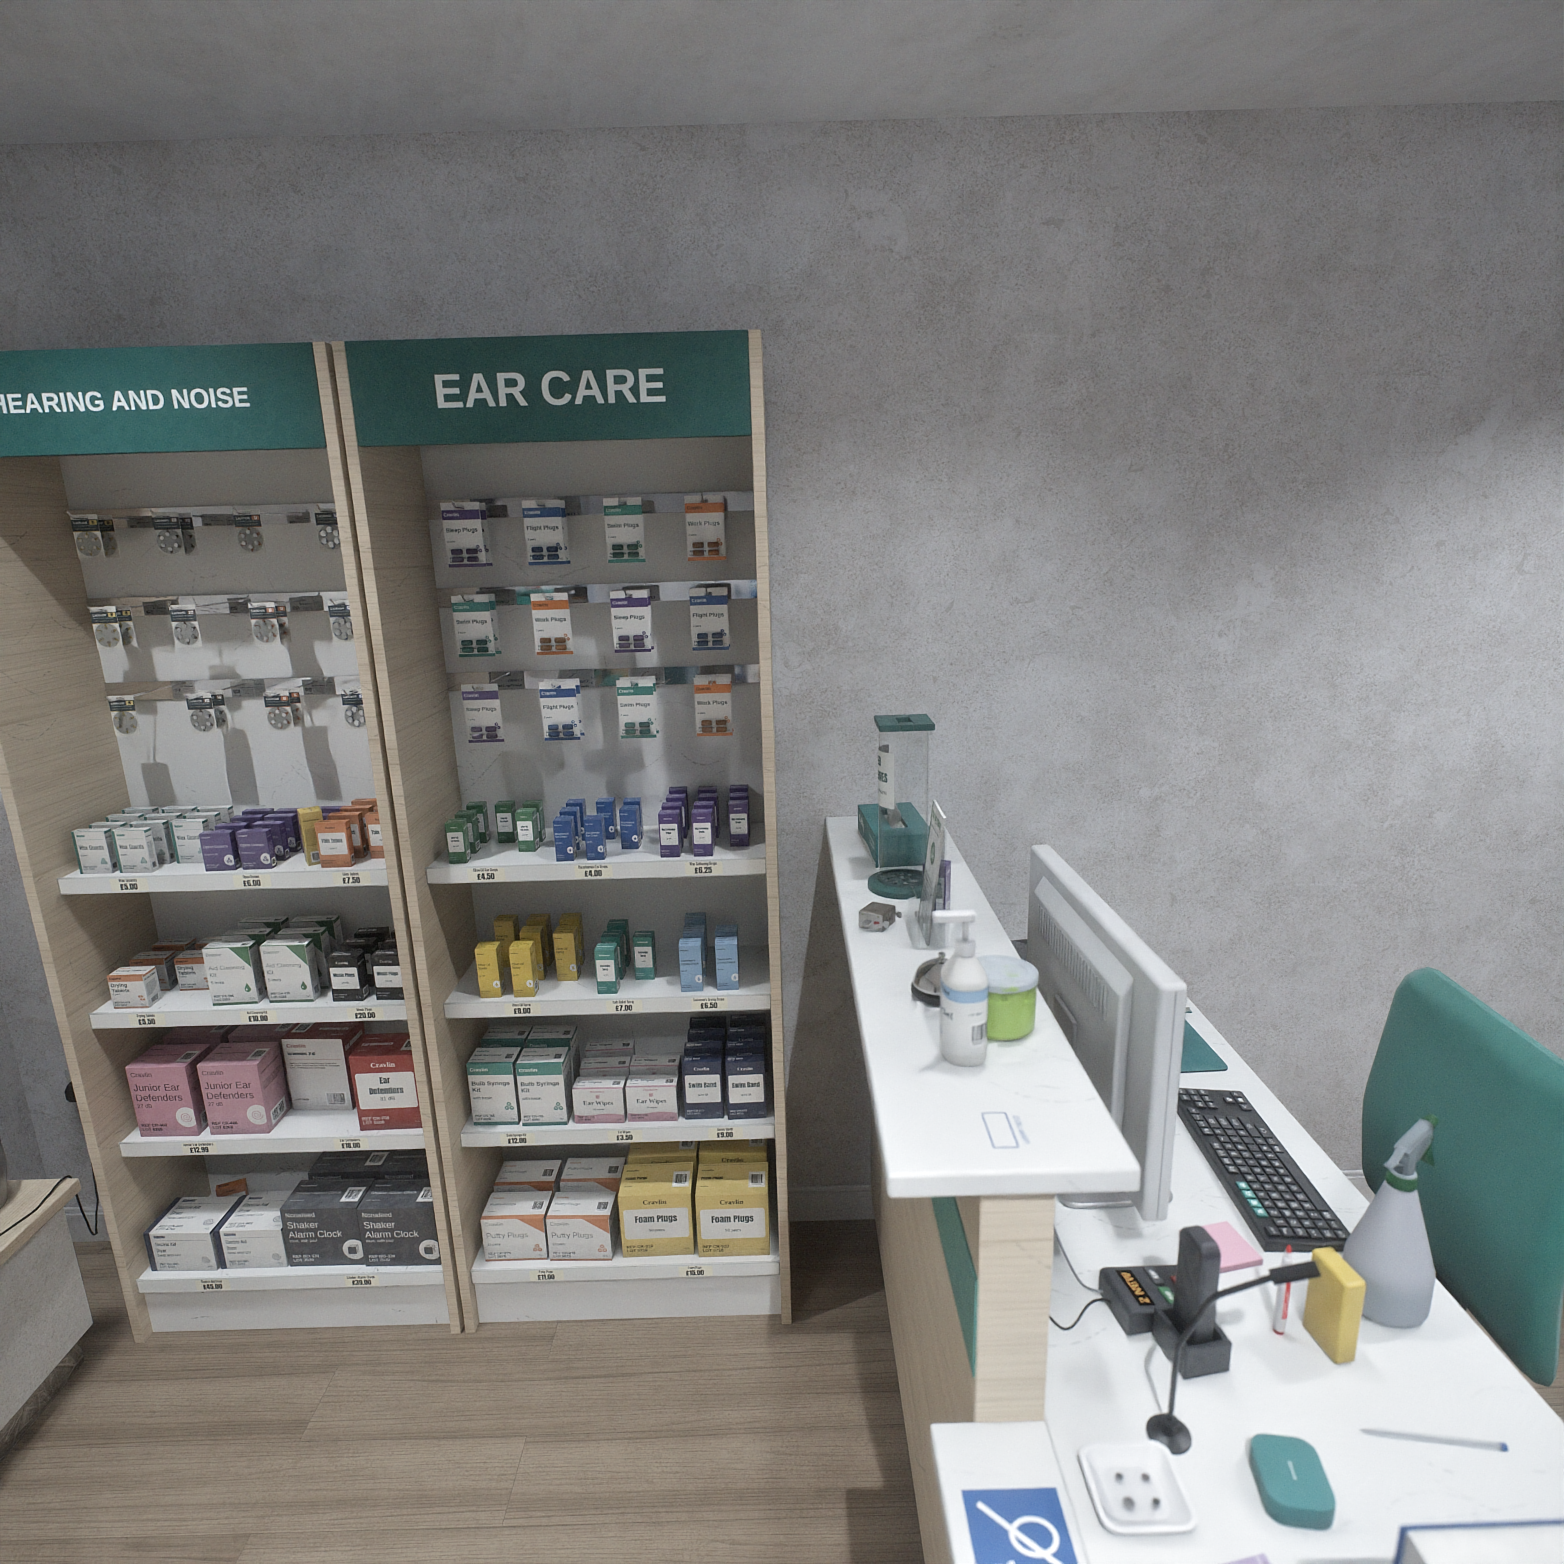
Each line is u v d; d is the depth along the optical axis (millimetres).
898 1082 1141
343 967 2011
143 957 2096
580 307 1932
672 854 1954
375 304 1928
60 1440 1918
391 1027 2299
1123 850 2234
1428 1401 1092
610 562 1926
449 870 1928
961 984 1143
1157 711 2151
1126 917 2277
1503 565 2076
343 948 2073
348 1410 1966
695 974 2021
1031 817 2212
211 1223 2154
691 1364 2051
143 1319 2146
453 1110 2050
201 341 1943
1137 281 1928
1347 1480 1005
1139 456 2013
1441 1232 1437
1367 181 1886
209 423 1659
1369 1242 1193
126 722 1992
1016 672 2126
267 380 1642
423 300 1927
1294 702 2148
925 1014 1299
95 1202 2454
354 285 1919
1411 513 2046
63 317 1930
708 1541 1691
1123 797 2201
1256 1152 1502
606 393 1652
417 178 1872
